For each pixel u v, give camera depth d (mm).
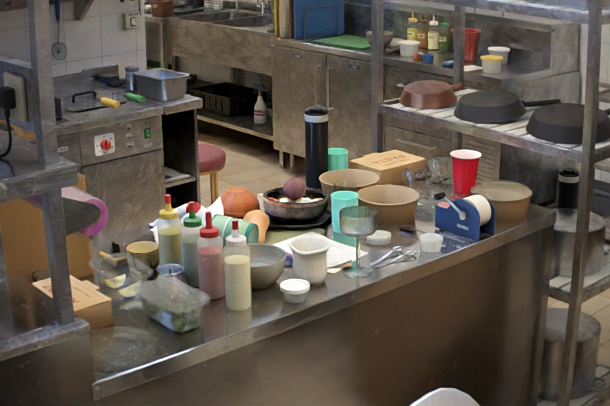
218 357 1999
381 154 3090
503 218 2643
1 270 1989
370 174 2887
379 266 2347
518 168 4855
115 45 4621
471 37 4997
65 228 1716
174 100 4093
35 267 2200
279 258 2287
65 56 4422
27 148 1754
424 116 3095
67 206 1709
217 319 2073
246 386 2072
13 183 1578
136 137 3969
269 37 6038
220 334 2002
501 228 2595
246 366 2058
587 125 2612
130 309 2120
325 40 5653
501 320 2675
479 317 2597
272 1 6138
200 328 2030
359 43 5537
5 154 1689
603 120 2773
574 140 2736
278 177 6081
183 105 4061
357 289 2228
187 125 4230
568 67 5004
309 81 5702
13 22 4222
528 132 2850
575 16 2562
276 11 5806
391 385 2408
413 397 2483
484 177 4828
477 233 2489
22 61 1687
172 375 1926
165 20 6913
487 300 2603
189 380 1959
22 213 2146
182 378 1946
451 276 2467
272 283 2230
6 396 1672
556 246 2908
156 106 3989
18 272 2172
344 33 6005
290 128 5934
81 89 4278
